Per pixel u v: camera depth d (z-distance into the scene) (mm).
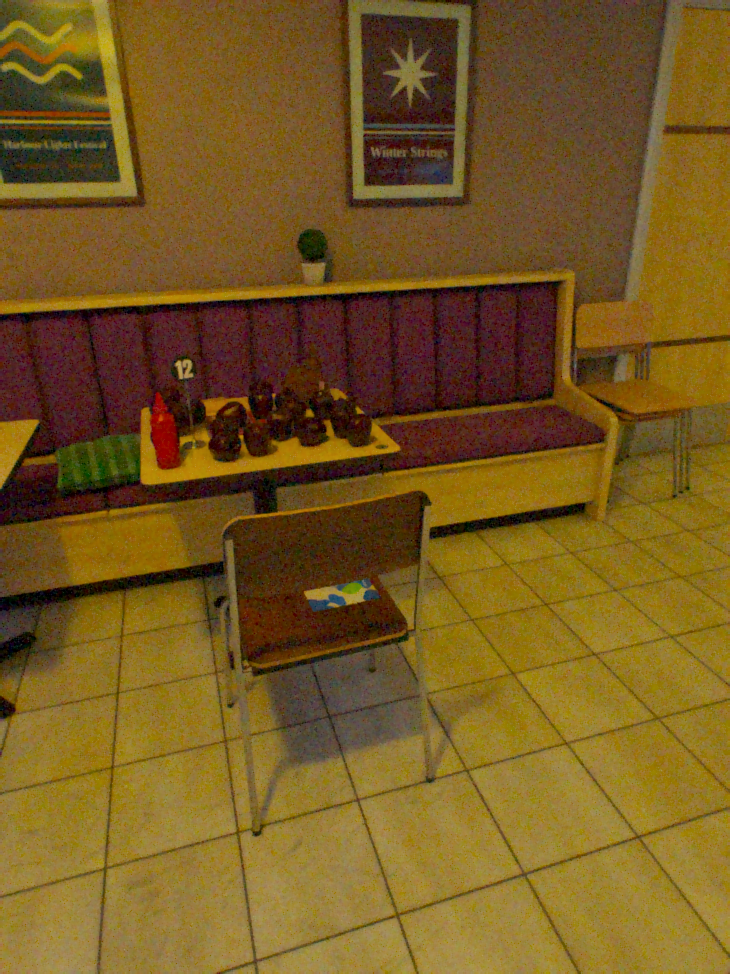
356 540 1316
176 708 1916
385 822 1553
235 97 2410
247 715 1441
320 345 2732
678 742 1762
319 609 1592
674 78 2873
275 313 2639
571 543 2776
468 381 2964
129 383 2560
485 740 1781
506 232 2924
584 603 2368
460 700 1924
